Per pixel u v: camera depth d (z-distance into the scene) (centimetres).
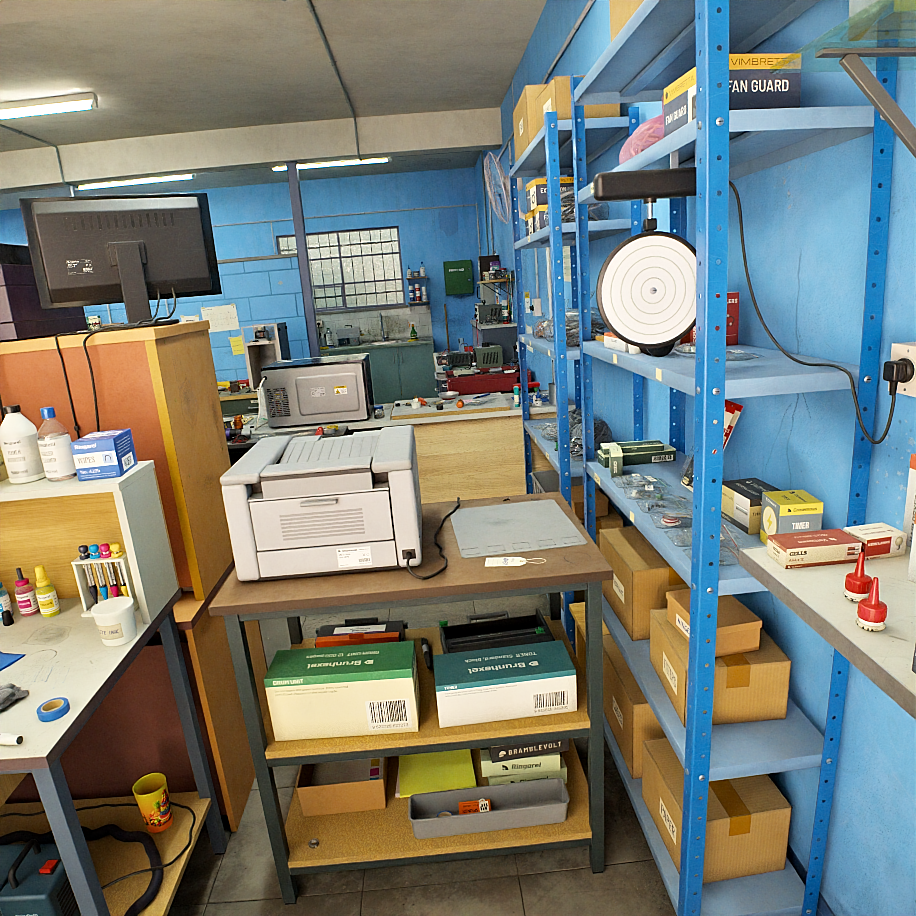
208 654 176.1
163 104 428.6
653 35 128.1
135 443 163.6
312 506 139.9
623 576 171.0
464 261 781.3
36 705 113.7
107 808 168.1
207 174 674.1
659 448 181.8
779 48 124.5
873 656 61.4
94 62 342.7
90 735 173.1
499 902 155.8
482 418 320.1
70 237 161.4
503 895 157.7
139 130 484.4
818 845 128.5
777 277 135.0
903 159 95.4
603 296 111.9
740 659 132.1
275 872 168.9
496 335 531.6
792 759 122.6
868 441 106.3
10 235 757.2
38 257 160.3
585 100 167.6
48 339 155.2
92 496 151.3
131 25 302.6
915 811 104.3
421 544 152.0
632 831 173.4
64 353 156.9
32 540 153.3
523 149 253.0
